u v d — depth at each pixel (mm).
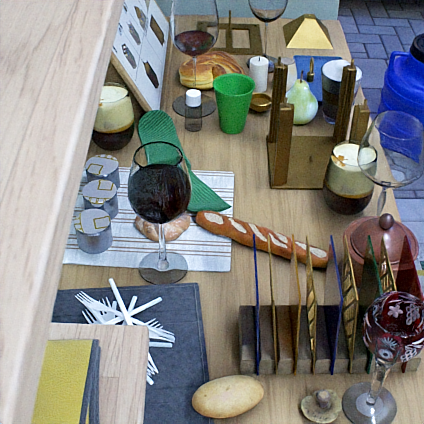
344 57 1653
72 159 251
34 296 199
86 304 1012
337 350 959
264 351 957
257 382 917
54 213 226
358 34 3579
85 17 333
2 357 181
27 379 185
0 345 184
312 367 965
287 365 956
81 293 1072
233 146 1373
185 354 988
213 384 900
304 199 1256
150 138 1381
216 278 1108
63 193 236
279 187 1272
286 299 1076
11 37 317
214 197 1244
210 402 883
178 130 1411
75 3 345
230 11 1657
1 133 259
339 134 1357
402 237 1026
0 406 169
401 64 2630
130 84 1342
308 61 1625
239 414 919
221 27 1749
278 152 1224
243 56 1645
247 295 1081
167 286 1087
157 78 1497
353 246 1042
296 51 1669
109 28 335
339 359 948
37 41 314
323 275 1115
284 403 932
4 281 202
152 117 1389
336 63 1360
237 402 887
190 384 950
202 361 980
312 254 1116
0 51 307
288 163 1246
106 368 558
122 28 1402
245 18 1799
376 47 3476
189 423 902
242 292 1086
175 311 1049
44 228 220
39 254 211
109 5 344
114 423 519
